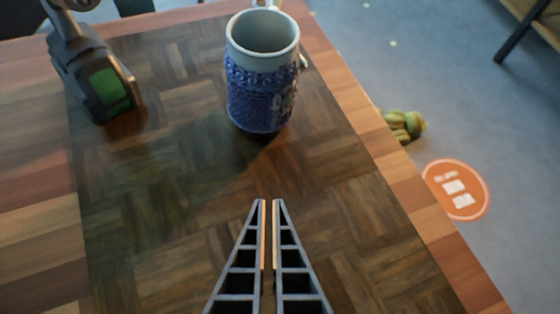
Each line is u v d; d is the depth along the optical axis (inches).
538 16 56.05
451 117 57.10
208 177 15.36
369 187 15.65
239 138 16.53
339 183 15.65
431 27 68.86
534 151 54.66
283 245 5.93
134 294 12.69
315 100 18.07
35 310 12.28
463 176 51.27
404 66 62.56
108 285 12.79
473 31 69.16
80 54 14.71
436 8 72.24
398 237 14.52
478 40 67.82
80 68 14.55
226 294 5.47
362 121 17.71
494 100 59.77
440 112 57.49
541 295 43.08
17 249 13.31
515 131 56.51
